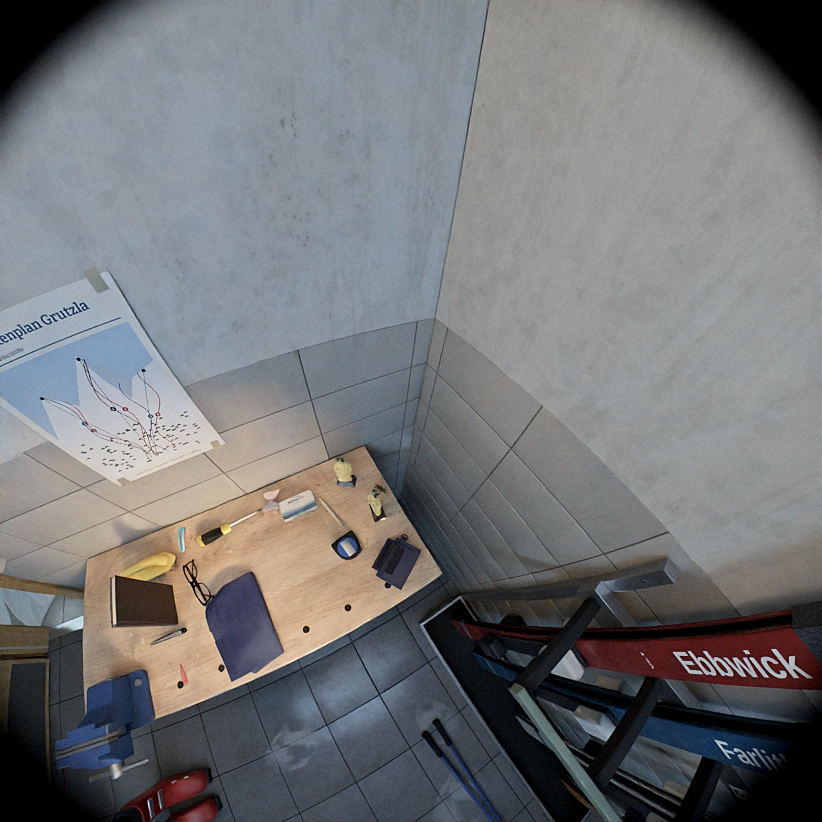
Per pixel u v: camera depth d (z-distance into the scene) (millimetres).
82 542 427
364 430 814
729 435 187
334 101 213
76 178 131
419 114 265
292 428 626
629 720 224
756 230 113
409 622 1146
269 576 558
